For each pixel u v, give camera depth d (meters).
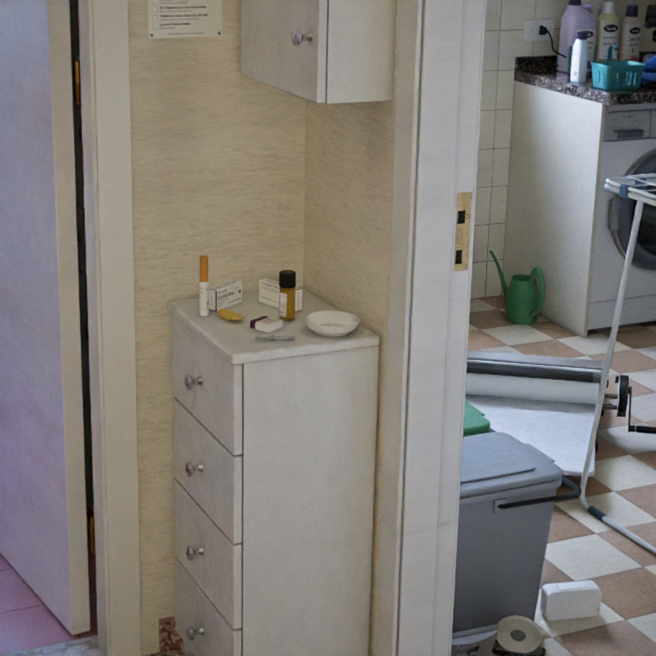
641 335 5.325
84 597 3.161
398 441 2.666
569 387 4.329
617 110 5.074
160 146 2.795
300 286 3.016
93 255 2.819
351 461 2.751
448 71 2.469
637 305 5.379
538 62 5.511
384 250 2.655
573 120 5.181
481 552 3.106
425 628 2.806
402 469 2.679
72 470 3.057
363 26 2.489
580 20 5.394
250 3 2.714
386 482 2.733
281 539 2.735
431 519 2.734
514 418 4.250
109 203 2.774
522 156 5.513
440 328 2.616
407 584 2.755
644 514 3.850
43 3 2.769
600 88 5.082
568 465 3.925
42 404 3.112
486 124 5.515
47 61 2.795
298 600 2.793
